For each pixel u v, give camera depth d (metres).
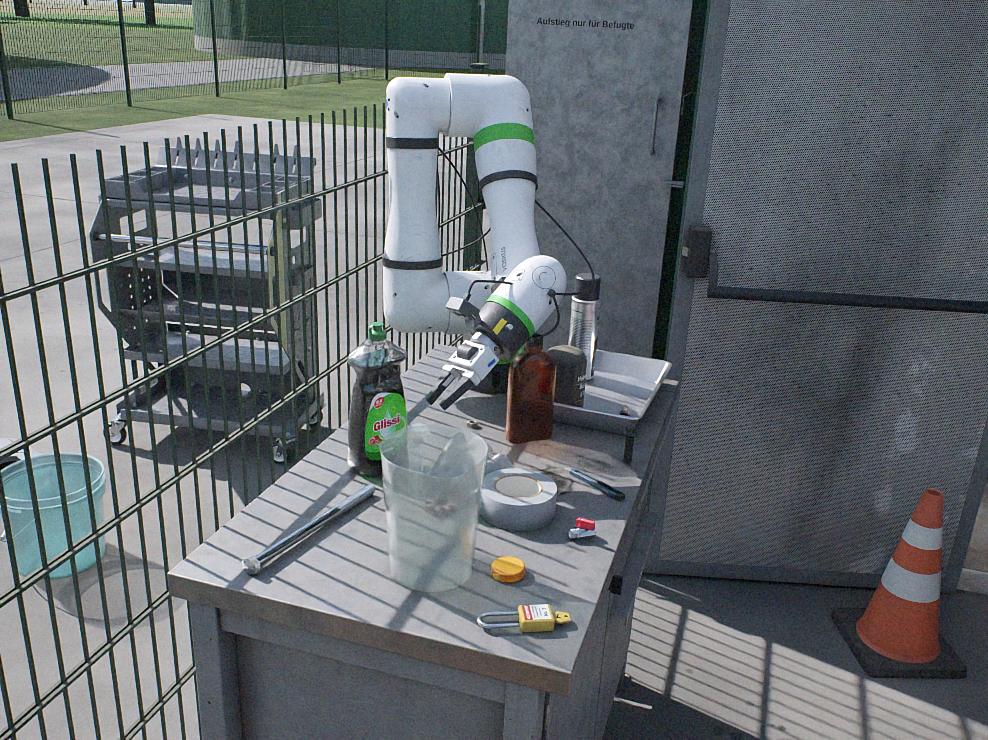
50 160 9.621
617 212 2.591
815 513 2.753
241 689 1.417
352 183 1.992
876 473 2.695
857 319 2.526
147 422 3.471
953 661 2.505
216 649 1.336
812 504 2.743
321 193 1.864
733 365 2.593
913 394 2.599
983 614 2.765
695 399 2.637
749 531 2.787
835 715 2.325
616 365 2.111
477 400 1.942
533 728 1.202
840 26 2.255
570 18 2.452
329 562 1.347
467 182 2.735
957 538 2.763
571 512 1.517
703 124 2.357
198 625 1.330
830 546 2.792
